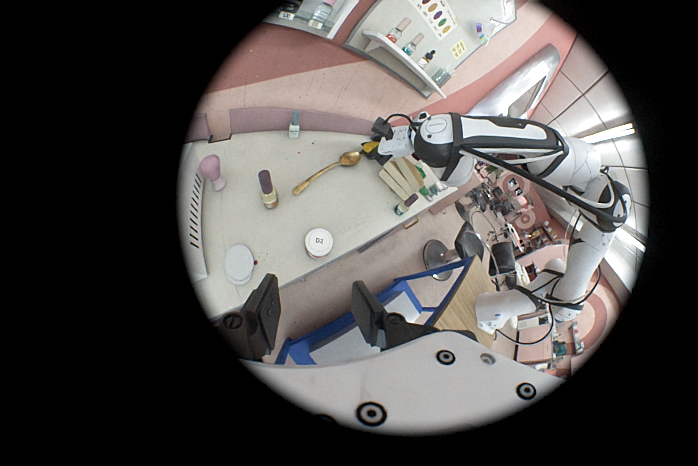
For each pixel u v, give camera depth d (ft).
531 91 2.175
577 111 2.584
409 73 1.115
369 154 1.301
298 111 0.721
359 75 0.894
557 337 2.864
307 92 0.724
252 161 0.510
